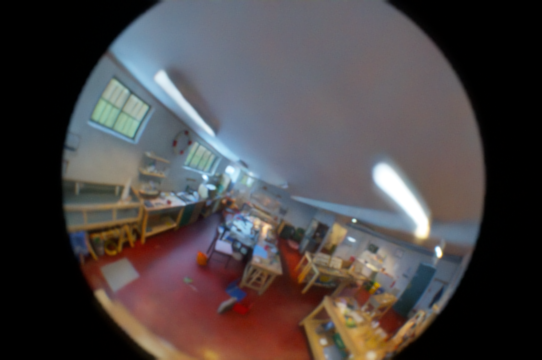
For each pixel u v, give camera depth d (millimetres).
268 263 1920
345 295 2282
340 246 5034
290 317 1286
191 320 567
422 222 458
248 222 3804
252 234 2955
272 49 238
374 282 2634
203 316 741
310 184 1916
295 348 538
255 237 2922
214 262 2095
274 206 7494
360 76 199
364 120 343
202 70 407
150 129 1177
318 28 118
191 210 2703
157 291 629
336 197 1811
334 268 2667
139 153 1140
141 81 517
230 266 2257
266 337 733
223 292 1415
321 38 146
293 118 590
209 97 692
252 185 7539
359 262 3942
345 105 339
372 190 828
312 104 428
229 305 1049
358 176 780
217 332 577
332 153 716
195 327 491
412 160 296
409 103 147
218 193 4918
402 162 358
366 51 116
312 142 728
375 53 104
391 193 534
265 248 2386
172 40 153
